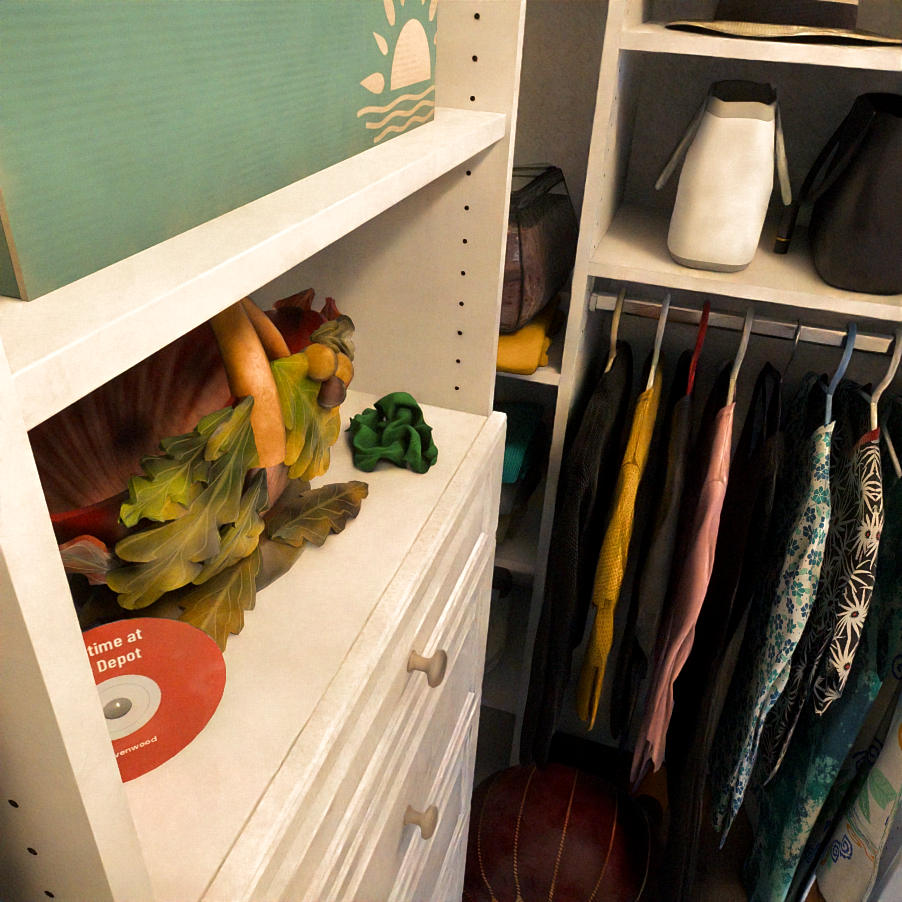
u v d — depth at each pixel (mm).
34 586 244
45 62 260
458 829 1133
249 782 459
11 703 271
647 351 1487
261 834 434
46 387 239
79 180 285
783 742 1308
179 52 324
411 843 833
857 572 1009
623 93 1069
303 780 466
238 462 494
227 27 352
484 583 924
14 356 237
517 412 1492
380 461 763
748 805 1613
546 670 1275
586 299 1133
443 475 748
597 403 1150
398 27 538
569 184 1380
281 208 392
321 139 460
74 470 572
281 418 509
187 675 443
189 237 345
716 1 1186
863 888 1130
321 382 561
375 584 612
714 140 985
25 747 283
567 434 1253
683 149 1047
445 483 737
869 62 872
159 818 437
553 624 1214
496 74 681
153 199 326
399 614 595
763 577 1376
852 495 1100
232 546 545
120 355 269
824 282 1051
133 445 626
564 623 1183
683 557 1168
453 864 1178
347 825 575
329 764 498
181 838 428
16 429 225
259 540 605
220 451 475
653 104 1279
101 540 463
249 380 486
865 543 1011
